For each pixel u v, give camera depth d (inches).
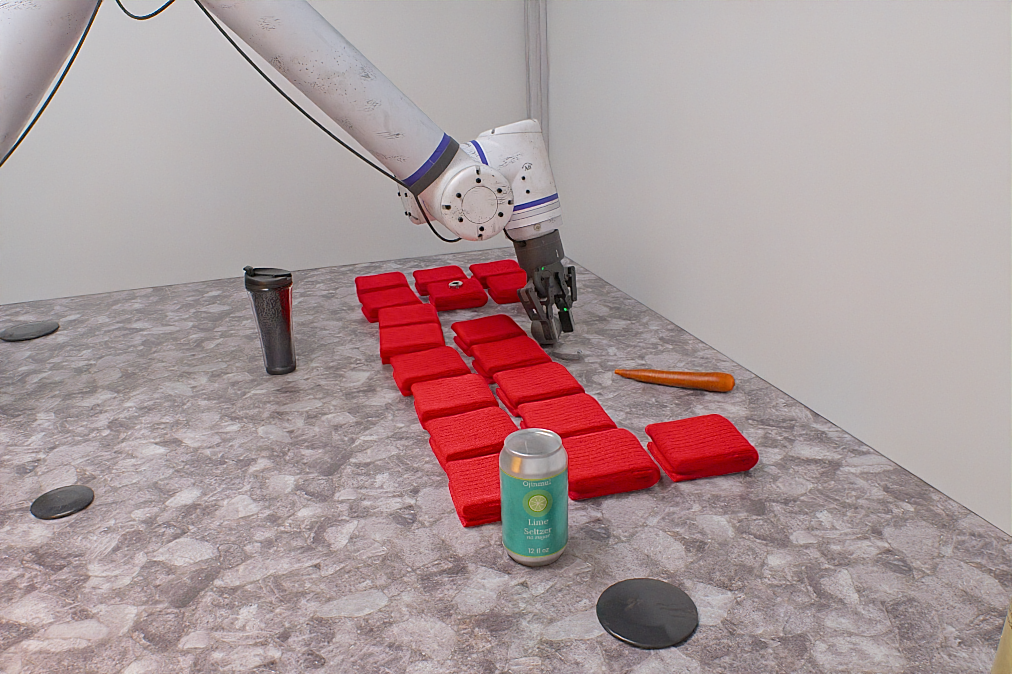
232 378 46.84
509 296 58.76
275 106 64.99
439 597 27.36
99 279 65.13
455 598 27.28
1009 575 27.03
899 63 31.38
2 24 34.99
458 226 39.15
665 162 51.43
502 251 74.03
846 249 36.08
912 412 33.42
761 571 28.03
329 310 58.75
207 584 28.34
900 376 33.84
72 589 28.16
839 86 34.95
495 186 39.06
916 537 29.48
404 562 29.33
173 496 34.23
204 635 25.77
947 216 30.21
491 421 37.08
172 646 25.28
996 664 21.34
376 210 70.51
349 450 37.84
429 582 28.17
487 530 31.15
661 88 50.53
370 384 45.33
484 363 44.82
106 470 36.59
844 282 36.52
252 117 64.71
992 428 29.45
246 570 29.10
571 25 62.97
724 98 43.86
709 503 32.39
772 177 40.70
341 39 36.18
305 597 27.54
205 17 61.14
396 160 38.48
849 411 37.38
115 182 63.07
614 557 29.19
